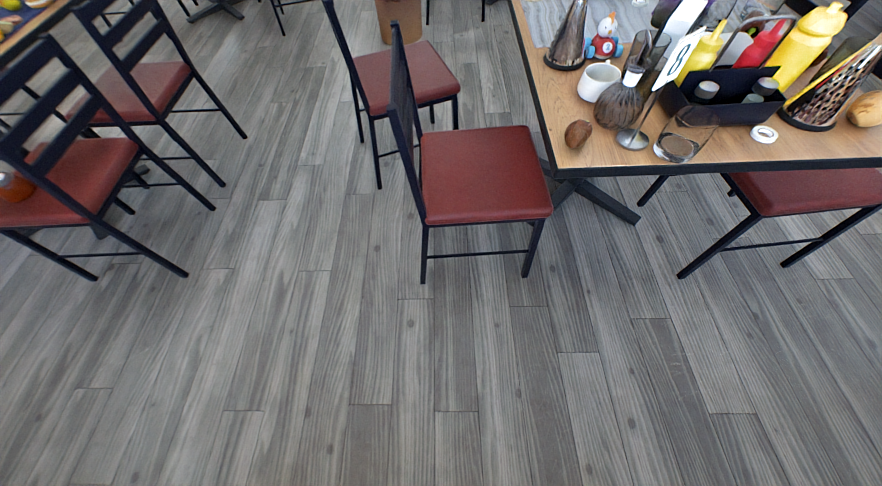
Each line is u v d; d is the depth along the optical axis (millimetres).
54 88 1020
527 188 1064
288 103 2166
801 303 1288
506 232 1539
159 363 1307
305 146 1934
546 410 1143
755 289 1328
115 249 1616
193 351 1324
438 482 1054
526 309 1338
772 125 760
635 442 1080
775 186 1012
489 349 1263
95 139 1325
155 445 1155
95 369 1309
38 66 976
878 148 705
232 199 1746
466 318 1332
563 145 764
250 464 1109
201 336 1356
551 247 1483
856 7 1077
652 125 782
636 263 1418
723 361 1194
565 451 1078
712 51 701
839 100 695
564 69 912
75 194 1167
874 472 1005
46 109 998
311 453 1115
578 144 713
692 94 766
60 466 1137
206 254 1570
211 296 1450
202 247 1593
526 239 1513
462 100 2078
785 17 630
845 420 1079
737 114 731
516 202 1037
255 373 1265
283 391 1225
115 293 1486
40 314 1451
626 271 1401
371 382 1224
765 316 1269
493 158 1143
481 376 1213
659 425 1101
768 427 1081
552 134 785
